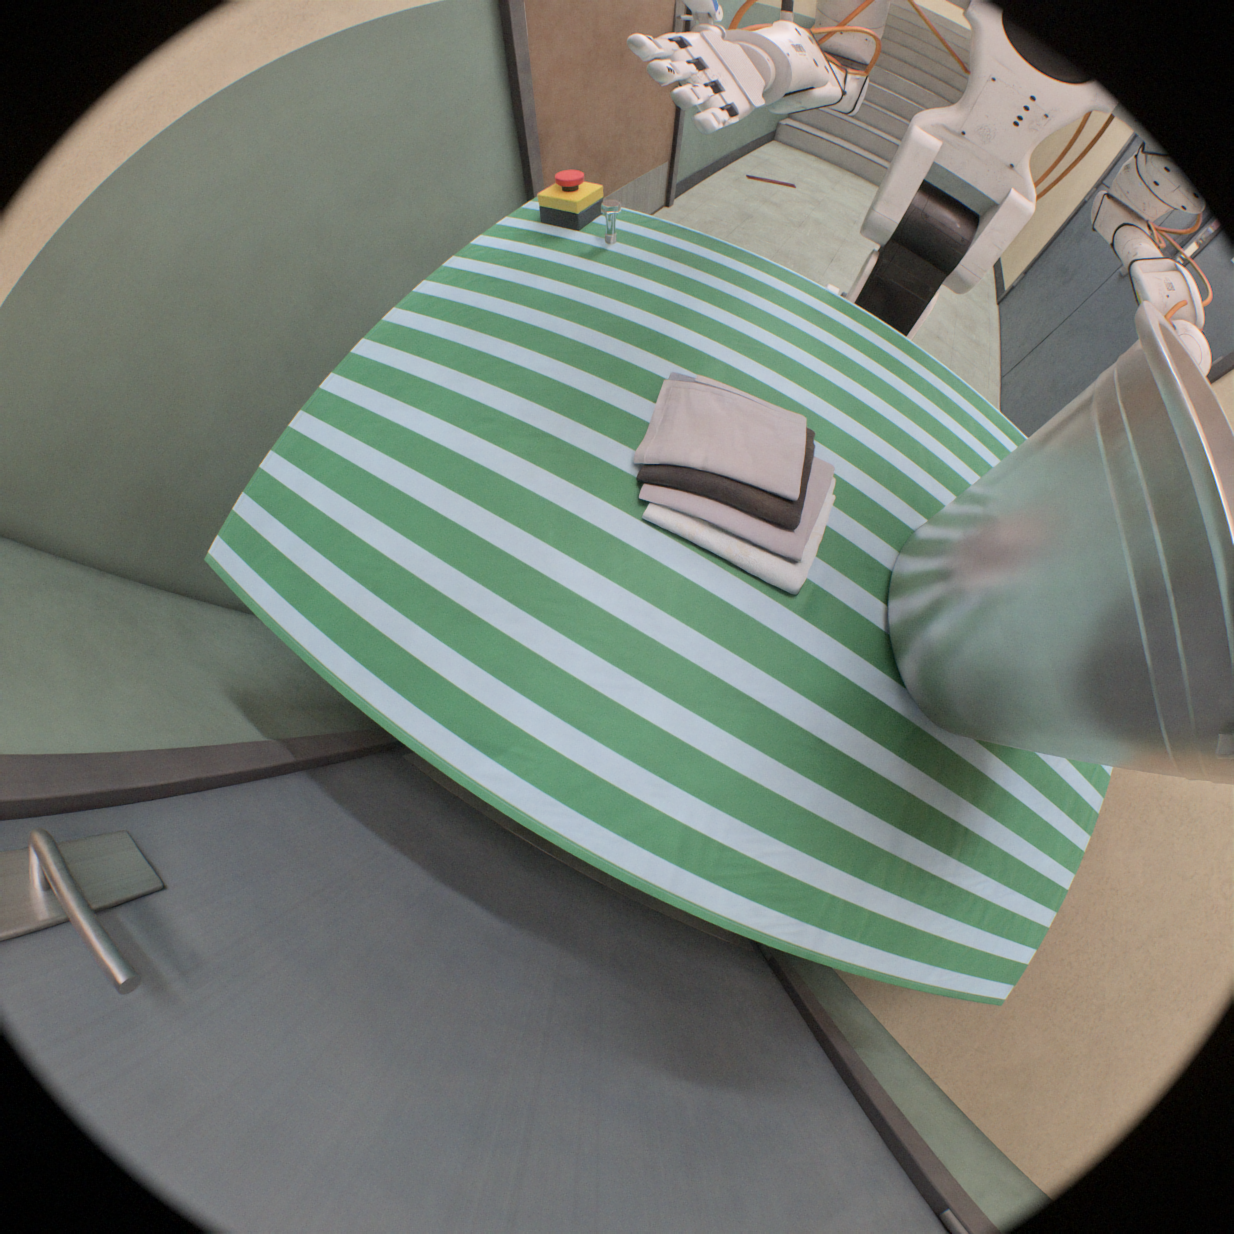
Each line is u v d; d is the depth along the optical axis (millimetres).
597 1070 279
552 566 380
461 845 622
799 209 1486
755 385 413
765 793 349
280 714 627
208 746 367
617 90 673
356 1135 109
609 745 357
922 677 319
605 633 371
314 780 514
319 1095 125
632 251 452
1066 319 804
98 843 151
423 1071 197
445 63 332
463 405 409
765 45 104
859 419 409
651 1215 109
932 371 427
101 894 122
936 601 283
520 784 351
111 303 234
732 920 330
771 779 351
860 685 364
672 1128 218
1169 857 201
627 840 344
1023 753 349
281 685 728
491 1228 73
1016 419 1133
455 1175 111
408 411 409
